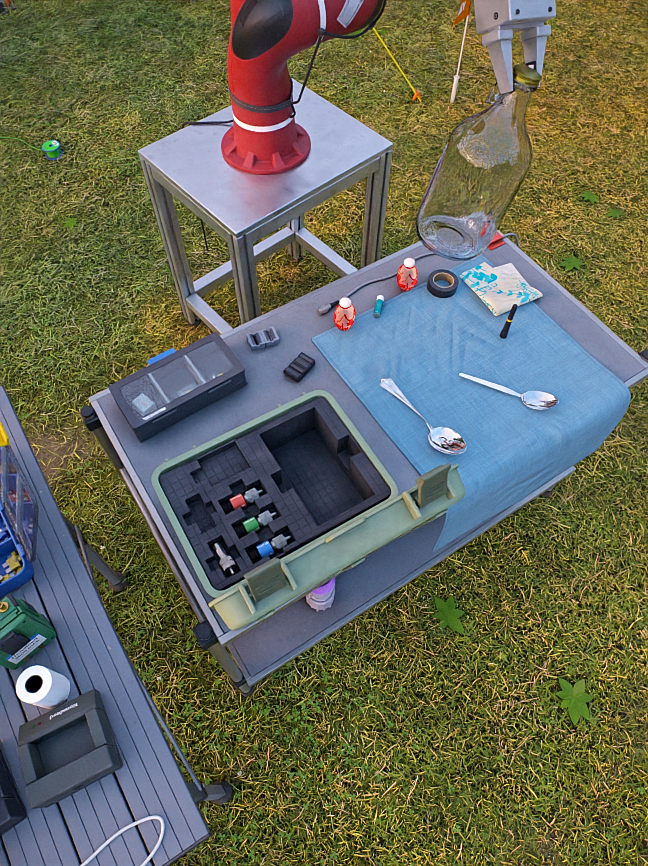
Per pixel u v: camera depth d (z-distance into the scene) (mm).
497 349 1125
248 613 587
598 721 1353
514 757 1313
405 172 2312
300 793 1280
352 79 2597
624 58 2758
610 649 1433
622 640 1444
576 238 2122
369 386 1080
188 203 1368
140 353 1866
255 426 942
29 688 668
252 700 1372
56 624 751
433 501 646
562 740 1334
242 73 1184
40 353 1865
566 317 1168
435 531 1370
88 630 748
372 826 1250
